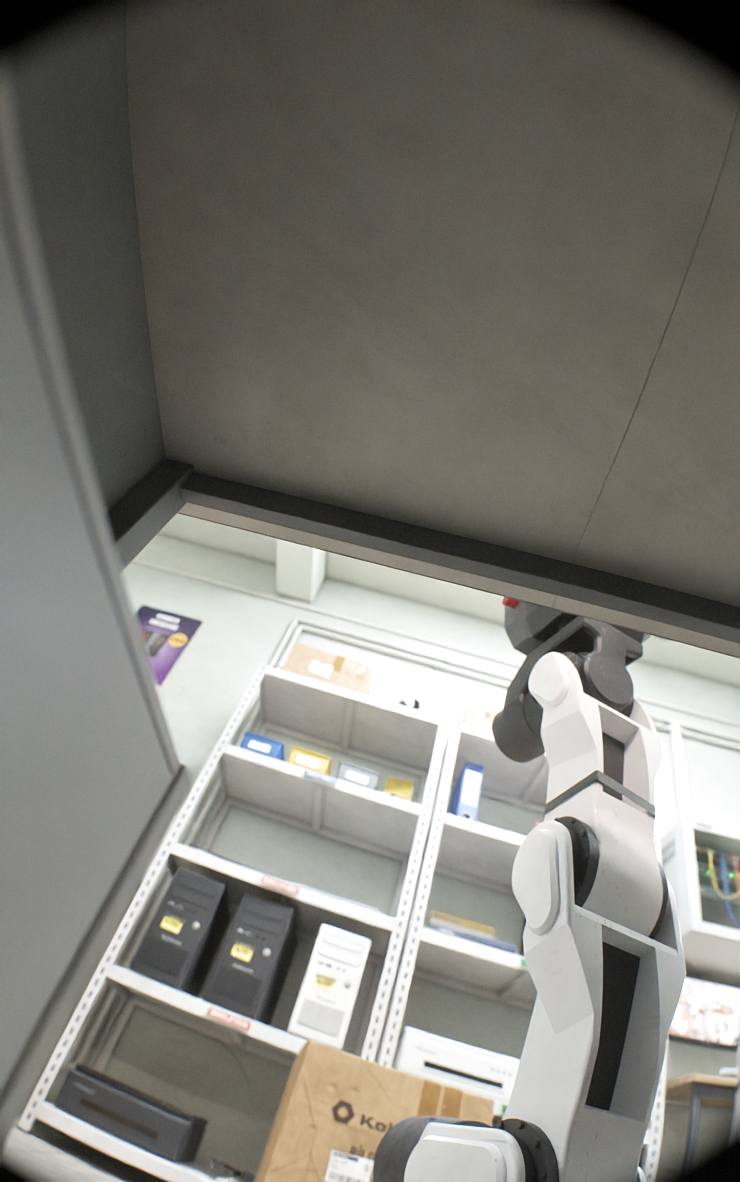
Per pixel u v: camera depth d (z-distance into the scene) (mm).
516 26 346
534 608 1097
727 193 376
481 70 373
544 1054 555
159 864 1935
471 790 2357
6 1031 172
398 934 1838
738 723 3168
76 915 207
